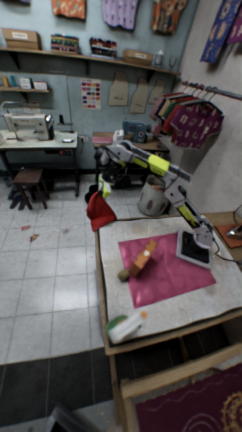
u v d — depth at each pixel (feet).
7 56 3.879
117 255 2.095
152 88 5.249
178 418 1.255
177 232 2.513
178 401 1.340
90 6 3.431
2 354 2.840
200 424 1.234
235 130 3.120
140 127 5.120
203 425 1.230
